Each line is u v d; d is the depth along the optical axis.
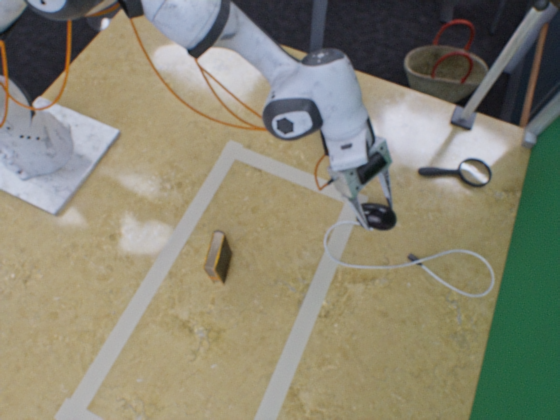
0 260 0.884
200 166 0.990
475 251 0.899
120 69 1.125
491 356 0.770
